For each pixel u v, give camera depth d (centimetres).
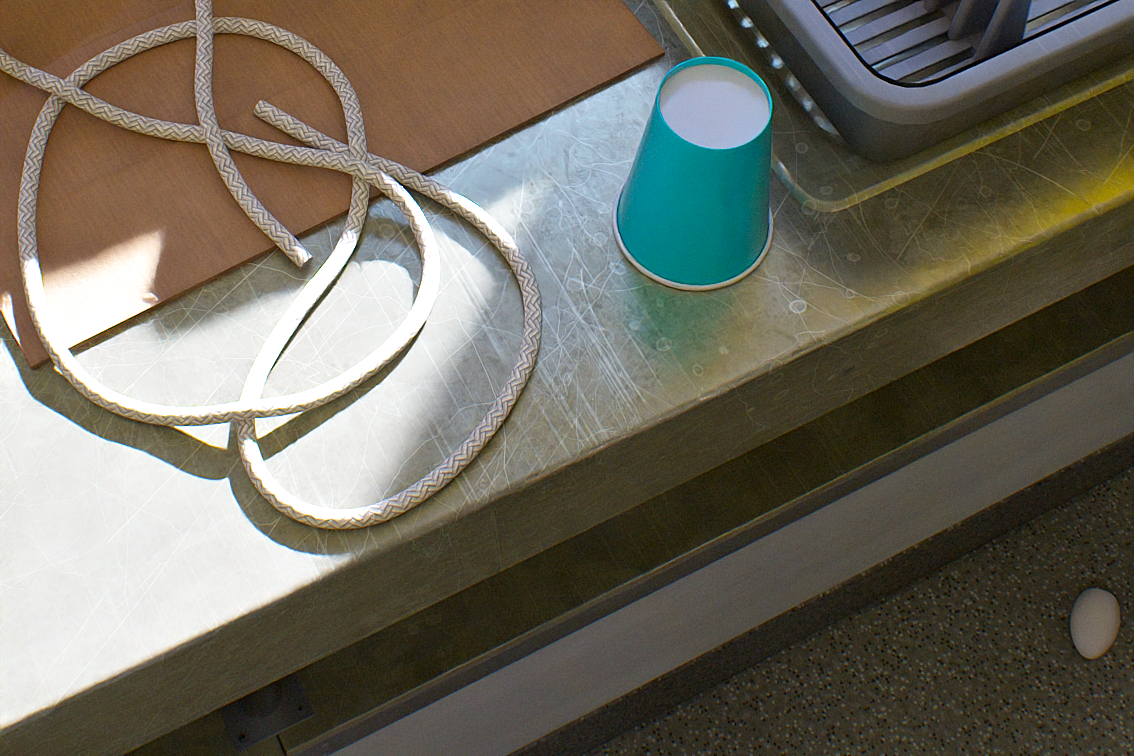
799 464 160.3
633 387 108.4
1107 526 202.5
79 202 113.9
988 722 190.4
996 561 200.0
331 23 121.9
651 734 188.9
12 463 104.8
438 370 108.7
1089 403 183.1
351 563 102.2
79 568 101.5
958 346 121.1
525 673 163.1
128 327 109.7
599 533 156.4
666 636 174.0
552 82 119.7
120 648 99.1
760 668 192.7
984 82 109.2
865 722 190.1
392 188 113.0
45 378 107.8
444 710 160.3
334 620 106.1
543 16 122.7
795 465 160.2
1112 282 171.0
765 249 113.2
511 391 107.0
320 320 110.3
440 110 118.3
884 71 119.8
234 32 120.8
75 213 113.4
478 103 118.7
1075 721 190.7
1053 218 115.5
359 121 115.5
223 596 100.8
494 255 113.0
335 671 149.4
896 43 121.1
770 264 113.2
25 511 103.2
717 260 110.6
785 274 112.8
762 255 113.0
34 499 103.6
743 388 109.5
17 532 102.6
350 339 109.6
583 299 111.5
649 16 123.4
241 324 110.0
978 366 165.9
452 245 113.3
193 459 105.2
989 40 118.2
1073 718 190.8
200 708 106.2
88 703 98.9
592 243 113.7
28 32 120.9
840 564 183.1
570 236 113.9
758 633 185.8
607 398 107.9
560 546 155.6
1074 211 115.8
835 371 114.3
